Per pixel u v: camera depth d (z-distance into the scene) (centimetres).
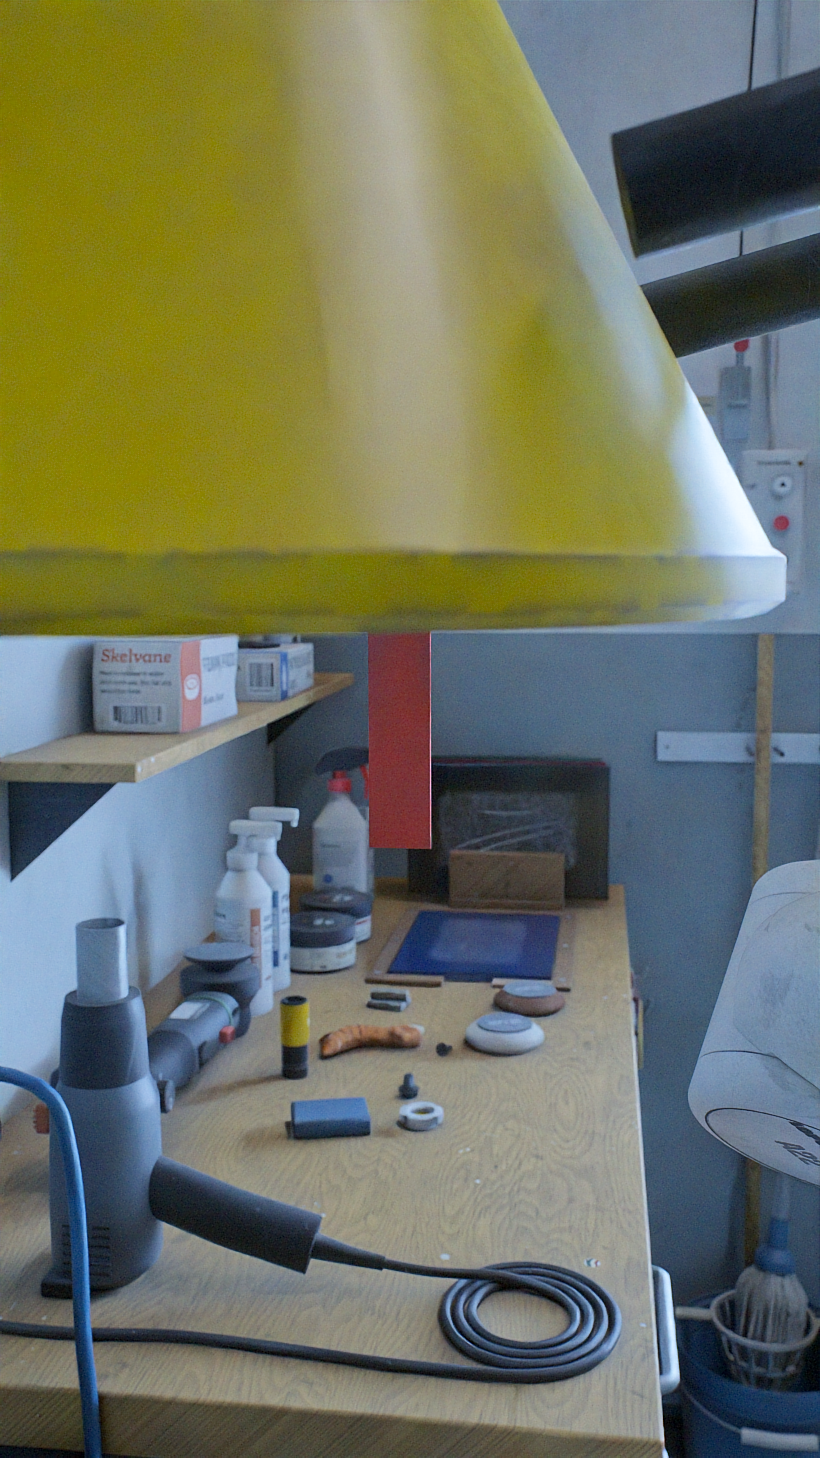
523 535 21.2
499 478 21.4
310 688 189.0
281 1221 93.8
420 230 22.7
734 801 214.9
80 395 19.7
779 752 204.9
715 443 28.5
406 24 24.8
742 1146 53.9
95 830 143.4
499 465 21.5
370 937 183.5
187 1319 91.1
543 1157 115.6
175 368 20.0
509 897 198.9
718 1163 221.7
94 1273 93.0
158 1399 82.8
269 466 19.8
